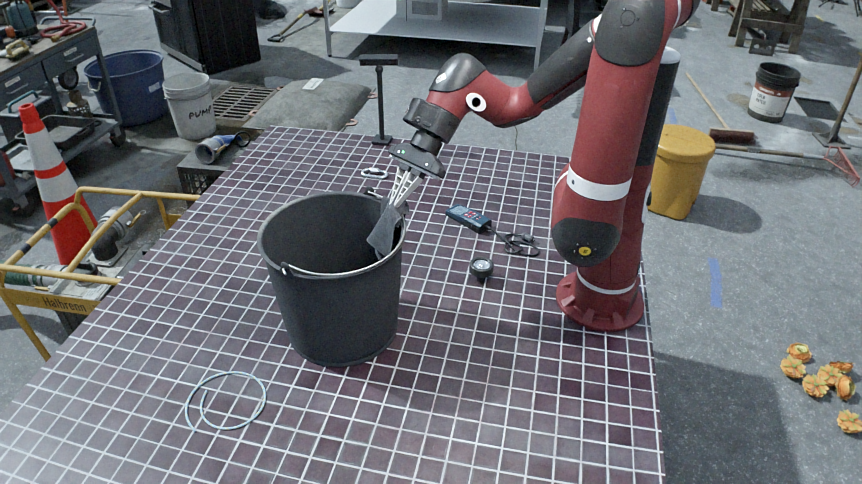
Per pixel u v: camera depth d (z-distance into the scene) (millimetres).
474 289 1408
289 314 1143
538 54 4644
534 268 1472
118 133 3674
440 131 1135
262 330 1292
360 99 4215
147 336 1271
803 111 4264
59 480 976
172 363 1209
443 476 1008
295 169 1870
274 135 2066
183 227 1610
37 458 1009
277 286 1111
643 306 1344
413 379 1185
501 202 1717
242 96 4373
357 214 1282
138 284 1413
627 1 786
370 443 1062
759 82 4000
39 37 3126
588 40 999
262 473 1007
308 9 5929
